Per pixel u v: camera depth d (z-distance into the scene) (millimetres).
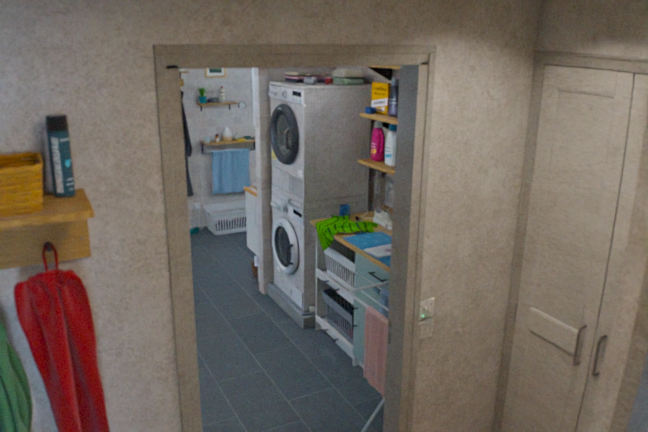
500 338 2595
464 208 2287
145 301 1782
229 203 6948
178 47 1614
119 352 1786
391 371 2430
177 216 1748
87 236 1630
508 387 2616
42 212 1382
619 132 1958
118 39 1549
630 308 1343
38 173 1359
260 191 4846
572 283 2235
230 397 3644
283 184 4550
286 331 4464
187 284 1822
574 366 2261
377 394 3689
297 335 4406
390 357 2422
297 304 4621
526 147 2338
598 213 2083
